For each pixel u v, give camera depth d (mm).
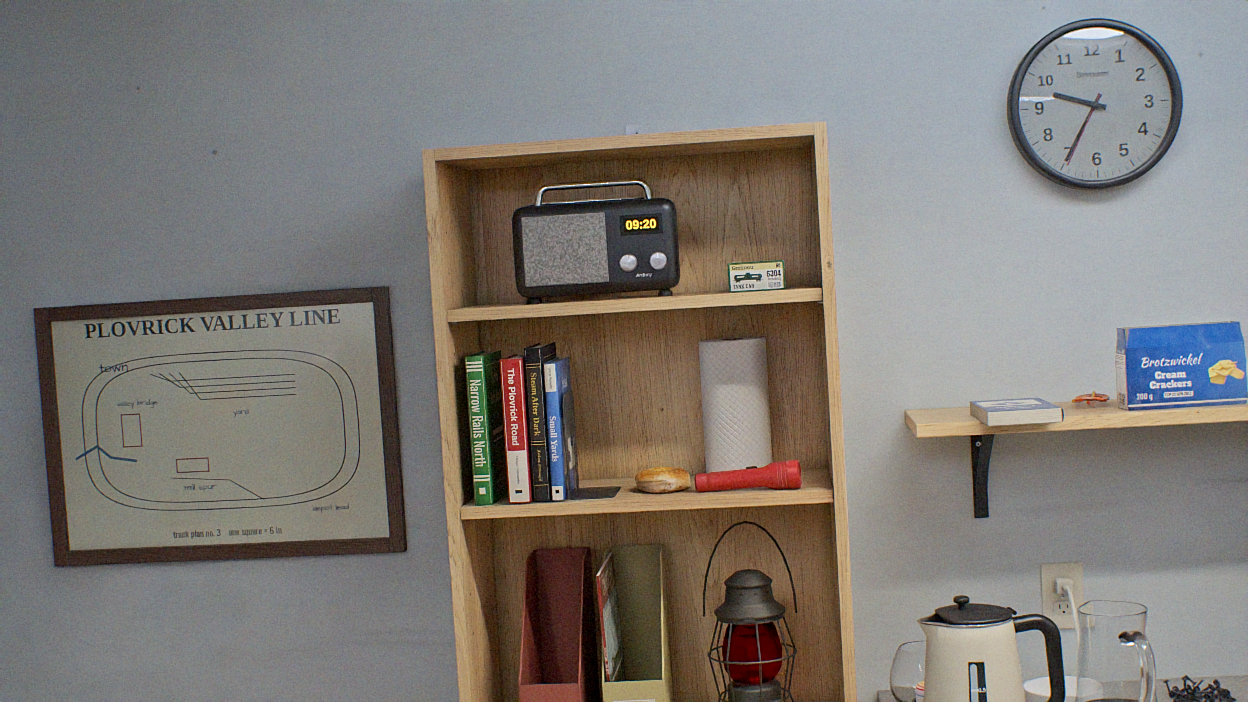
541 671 2747
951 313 2698
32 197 2837
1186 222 2653
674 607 2752
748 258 2705
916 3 2673
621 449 2745
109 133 2817
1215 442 2670
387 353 2773
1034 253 2679
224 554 2823
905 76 2682
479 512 2509
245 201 2801
